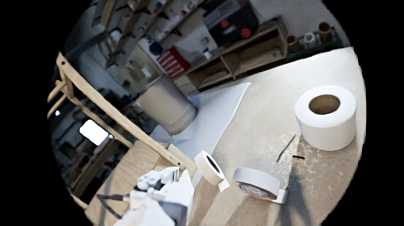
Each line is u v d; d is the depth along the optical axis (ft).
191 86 9.107
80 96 32.767
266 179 0.984
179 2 6.809
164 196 0.461
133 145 2.564
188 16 7.231
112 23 8.785
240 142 1.844
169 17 7.718
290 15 5.240
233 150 1.818
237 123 2.156
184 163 1.808
